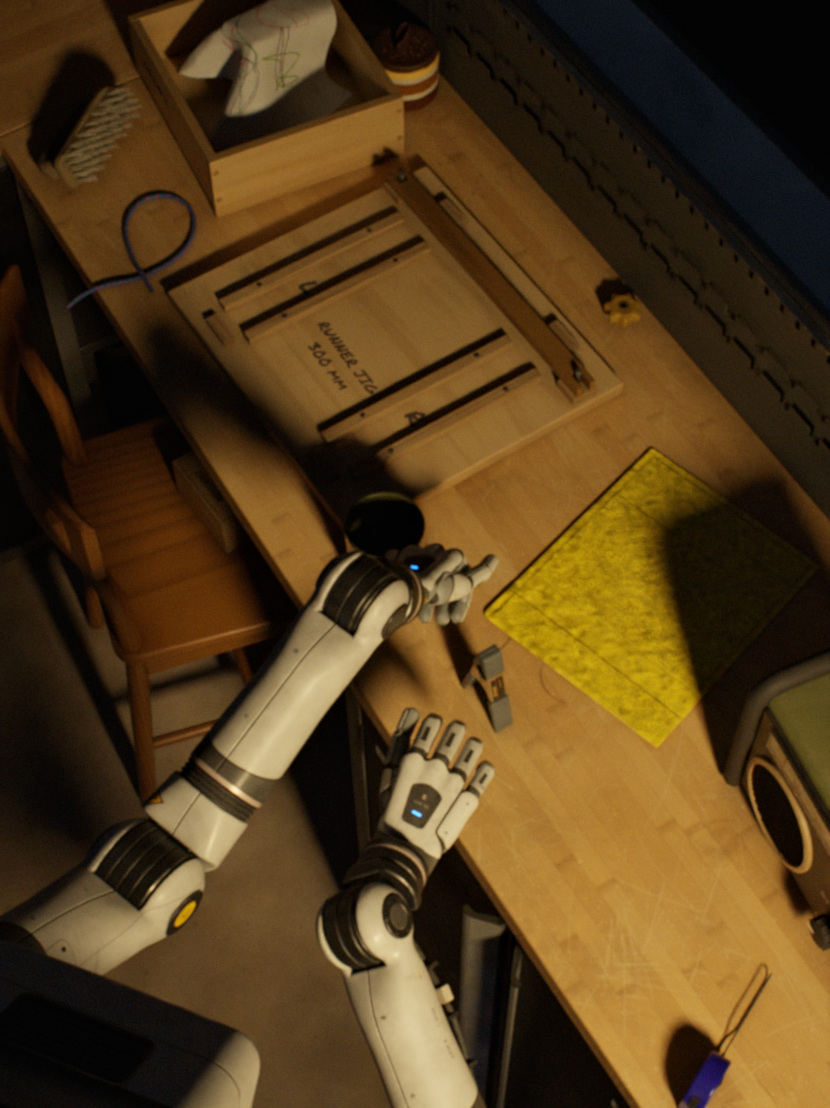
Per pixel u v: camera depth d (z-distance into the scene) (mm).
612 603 1907
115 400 3243
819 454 1917
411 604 1650
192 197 2217
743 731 1694
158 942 2709
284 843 2795
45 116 2298
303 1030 2638
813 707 1632
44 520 2222
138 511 2570
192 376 2071
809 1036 1664
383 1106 2577
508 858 1761
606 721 1839
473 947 1892
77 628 2996
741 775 1768
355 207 2182
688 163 774
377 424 2012
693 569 1928
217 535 2519
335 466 1982
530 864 1758
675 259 2002
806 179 736
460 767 1648
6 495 2858
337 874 2768
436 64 2262
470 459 1987
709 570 1928
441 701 1852
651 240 2031
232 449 2017
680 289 2012
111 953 1485
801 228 737
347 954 1514
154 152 2259
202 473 2518
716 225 851
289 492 1986
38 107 2305
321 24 2214
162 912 1537
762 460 2008
